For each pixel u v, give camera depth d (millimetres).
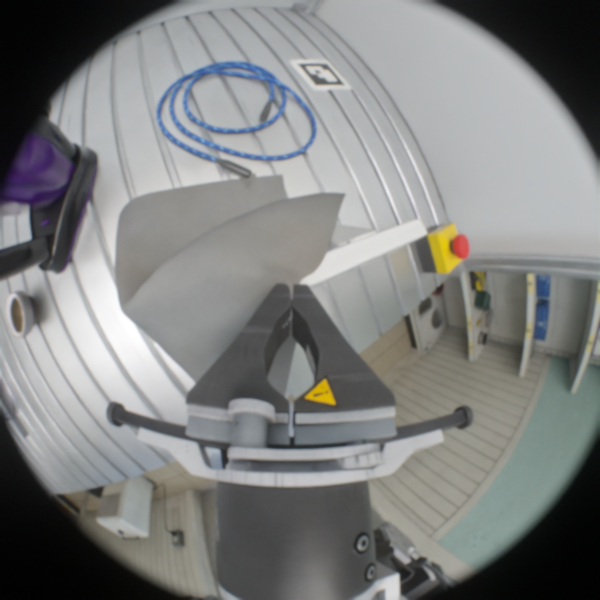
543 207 172
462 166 277
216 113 193
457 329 1314
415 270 340
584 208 92
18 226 84
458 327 1309
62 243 124
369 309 306
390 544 80
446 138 268
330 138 264
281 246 142
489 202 269
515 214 231
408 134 316
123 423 66
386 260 316
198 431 65
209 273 124
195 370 171
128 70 109
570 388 392
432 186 347
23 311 86
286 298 122
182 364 171
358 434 70
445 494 481
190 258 123
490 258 300
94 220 159
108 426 173
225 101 194
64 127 89
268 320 108
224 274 126
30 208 66
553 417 384
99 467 156
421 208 335
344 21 183
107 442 170
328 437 69
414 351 1388
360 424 73
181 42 129
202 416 69
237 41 168
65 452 124
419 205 333
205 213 206
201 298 132
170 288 123
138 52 99
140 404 195
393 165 304
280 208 158
